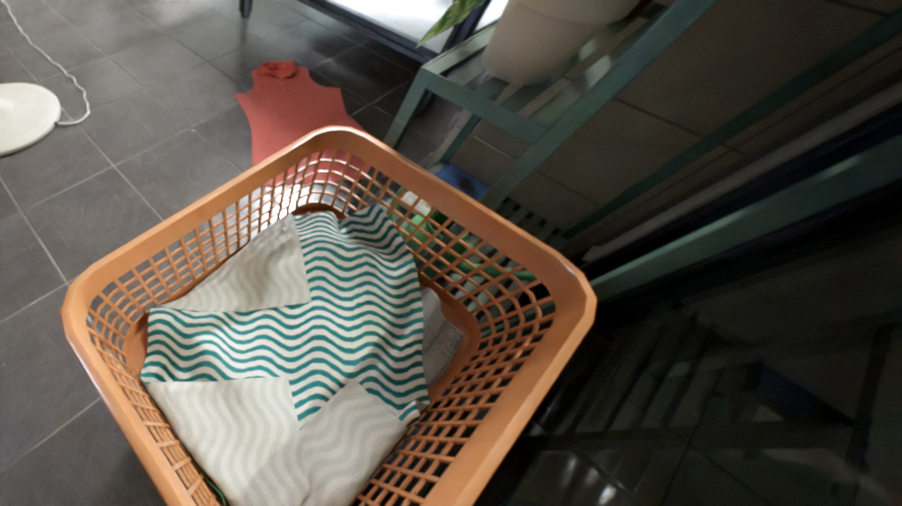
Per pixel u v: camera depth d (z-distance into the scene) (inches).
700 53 22.21
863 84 18.71
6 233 37.92
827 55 17.80
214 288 20.89
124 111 49.56
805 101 20.29
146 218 39.12
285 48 59.01
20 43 59.57
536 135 14.95
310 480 15.15
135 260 16.06
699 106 23.39
